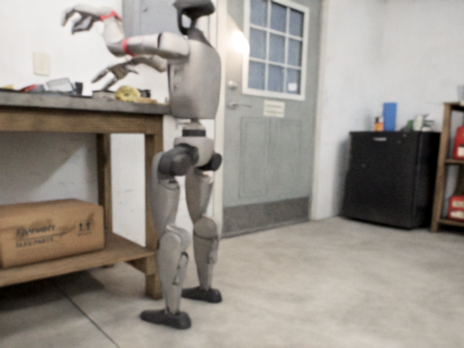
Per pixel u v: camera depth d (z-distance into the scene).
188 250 2.247
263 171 2.694
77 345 1.214
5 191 1.674
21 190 1.714
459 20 2.977
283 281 1.790
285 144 2.806
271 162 2.735
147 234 1.562
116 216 2.023
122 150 1.998
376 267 2.012
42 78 1.711
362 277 1.862
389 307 1.534
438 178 2.734
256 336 1.290
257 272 1.903
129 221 2.076
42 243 1.373
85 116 1.279
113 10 1.328
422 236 2.683
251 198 2.652
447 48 3.056
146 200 1.547
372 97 3.475
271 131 2.694
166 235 1.294
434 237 2.661
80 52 1.801
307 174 3.016
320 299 1.597
